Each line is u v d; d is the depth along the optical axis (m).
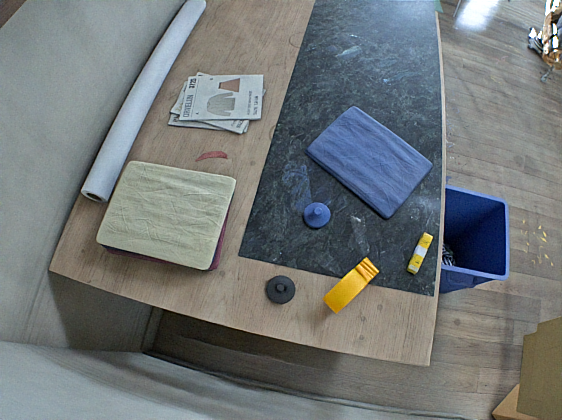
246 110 0.880
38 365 0.570
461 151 1.897
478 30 2.356
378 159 0.820
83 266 0.746
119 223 0.711
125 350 1.269
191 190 0.736
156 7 0.960
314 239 0.762
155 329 1.516
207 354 1.506
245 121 0.874
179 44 0.956
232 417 0.705
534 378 0.612
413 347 0.672
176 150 0.859
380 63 0.966
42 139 0.667
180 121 0.886
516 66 2.207
